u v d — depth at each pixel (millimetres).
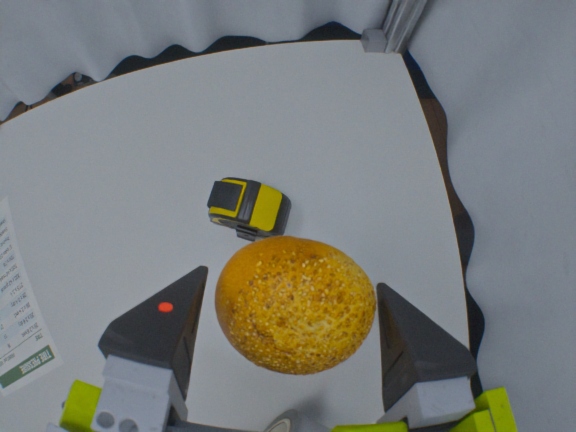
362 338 131
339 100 390
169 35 385
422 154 377
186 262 347
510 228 278
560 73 154
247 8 354
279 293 121
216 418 311
